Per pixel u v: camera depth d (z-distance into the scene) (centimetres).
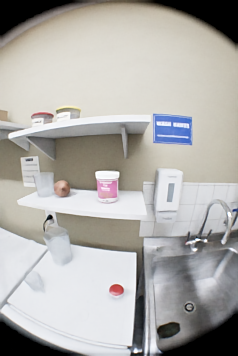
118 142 56.1
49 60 49.3
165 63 42.4
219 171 50.7
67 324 22.9
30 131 36.2
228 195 51.8
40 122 43.0
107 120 31.9
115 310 31.0
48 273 46.5
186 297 45.6
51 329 19.7
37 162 65.2
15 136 37.7
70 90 53.1
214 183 52.2
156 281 59.8
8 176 72.6
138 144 54.9
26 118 60.3
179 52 38.7
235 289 30.5
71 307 30.8
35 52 48.1
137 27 37.1
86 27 40.2
